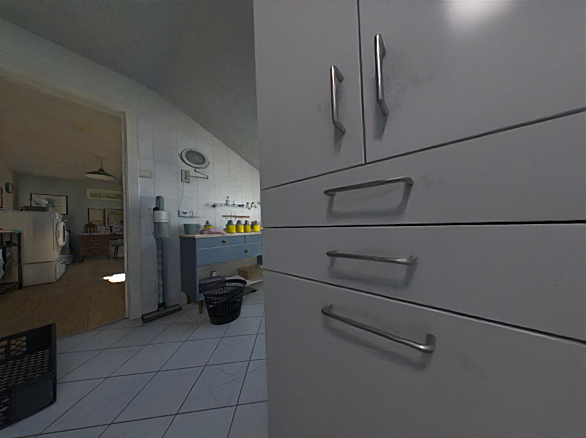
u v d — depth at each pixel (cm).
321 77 33.4
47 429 54.7
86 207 376.8
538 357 17.3
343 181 30.7
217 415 57.7
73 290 183.1
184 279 138.8
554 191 16.6
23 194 319.9
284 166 40.3
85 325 114.6
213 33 94.1
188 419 56.7
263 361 80.4
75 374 75.5
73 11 86.9
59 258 236.8
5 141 208.7
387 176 26.1
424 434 23.5
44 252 207.6
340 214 31.2
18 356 85.8
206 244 127.4
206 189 164.3
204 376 73.0
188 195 152.2
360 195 28.8
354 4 29.0
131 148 123.7
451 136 21.3
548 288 16.9
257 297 153.8
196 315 124.5
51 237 211.8
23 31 93.6
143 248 127.6
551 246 16.7
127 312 123.7
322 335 34.1
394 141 25.4
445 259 21.8
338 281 31.6
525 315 17.8
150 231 130.0
